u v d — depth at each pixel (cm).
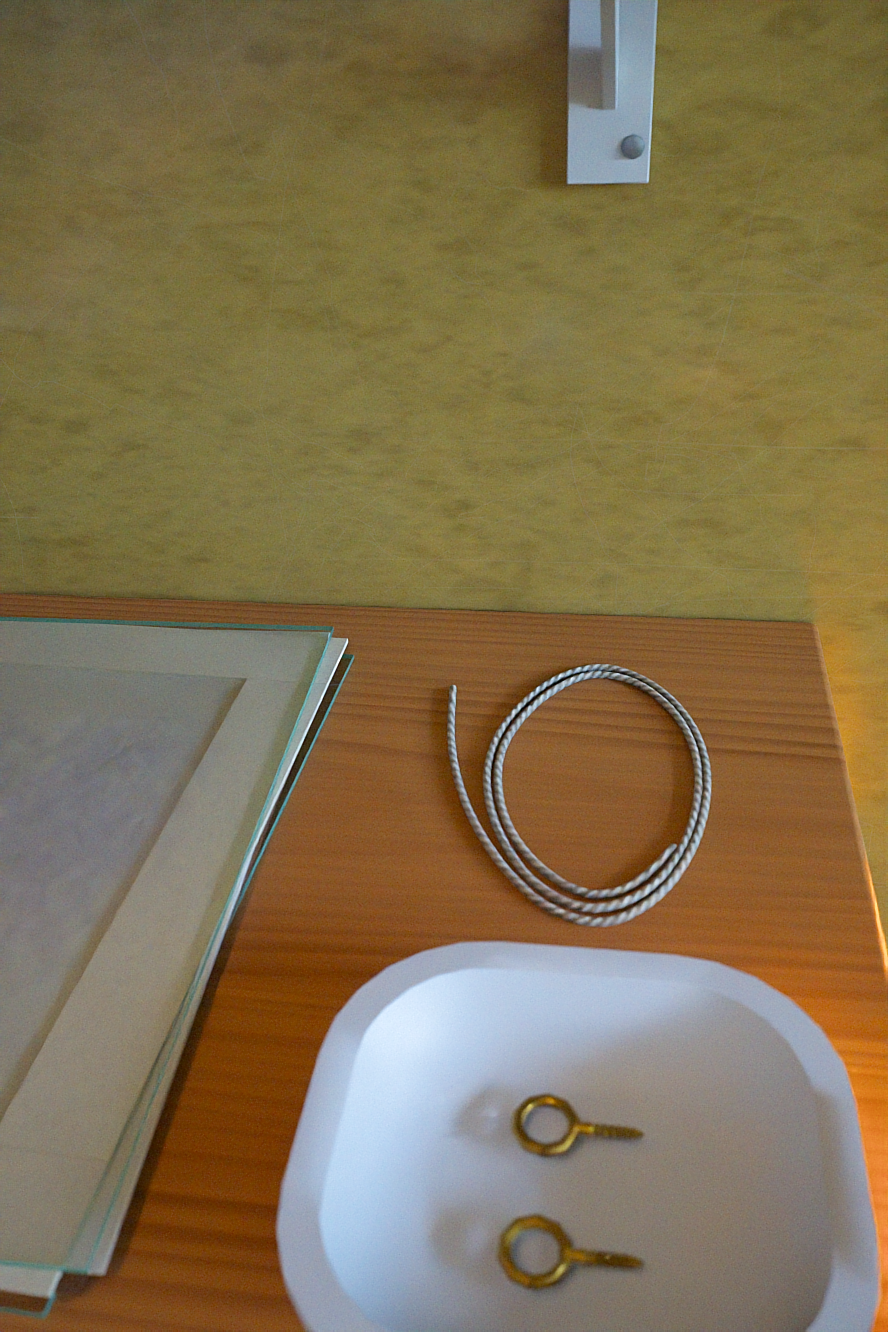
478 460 40.5
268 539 43.5
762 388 37.7
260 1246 23.7
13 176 37.2
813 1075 23.8
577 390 38.6
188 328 39.2
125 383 40.7
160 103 35.3
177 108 35.3
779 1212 22.8
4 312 39.8
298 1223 21.7
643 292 36.5
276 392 40.1
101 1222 23.6
